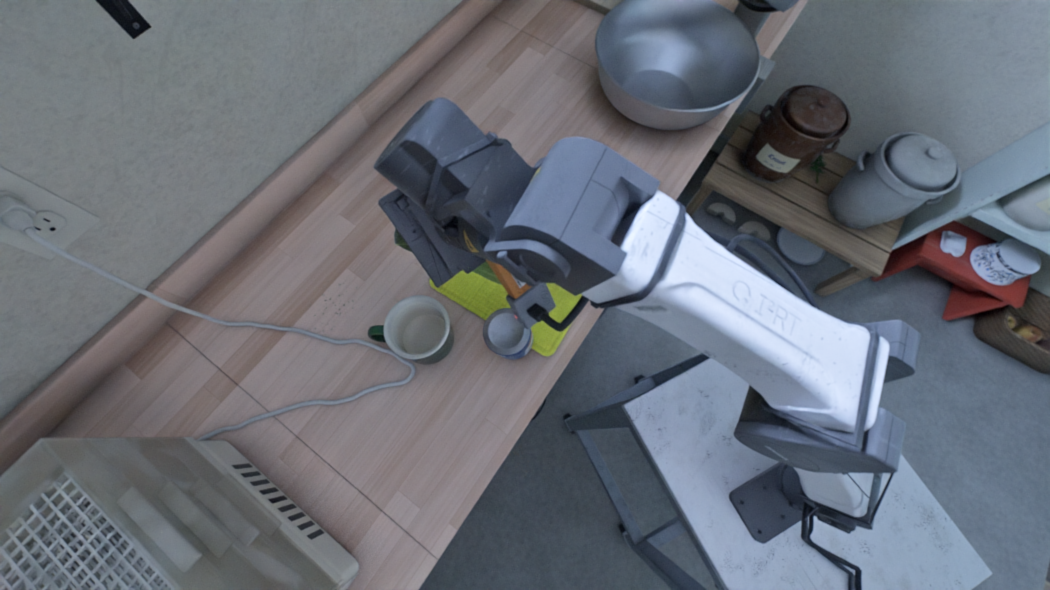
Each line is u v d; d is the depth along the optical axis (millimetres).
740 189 1457
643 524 1313
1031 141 1132
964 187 1276
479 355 623
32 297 487
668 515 1322
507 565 1273
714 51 781
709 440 597
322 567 452
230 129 573
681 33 798
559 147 234
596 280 227
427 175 245
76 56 405
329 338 626
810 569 541
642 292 216
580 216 211
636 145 763
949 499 1341
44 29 378
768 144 1326
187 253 616
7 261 449
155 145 506
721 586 557
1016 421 1428
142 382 607
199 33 480
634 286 216
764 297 231
